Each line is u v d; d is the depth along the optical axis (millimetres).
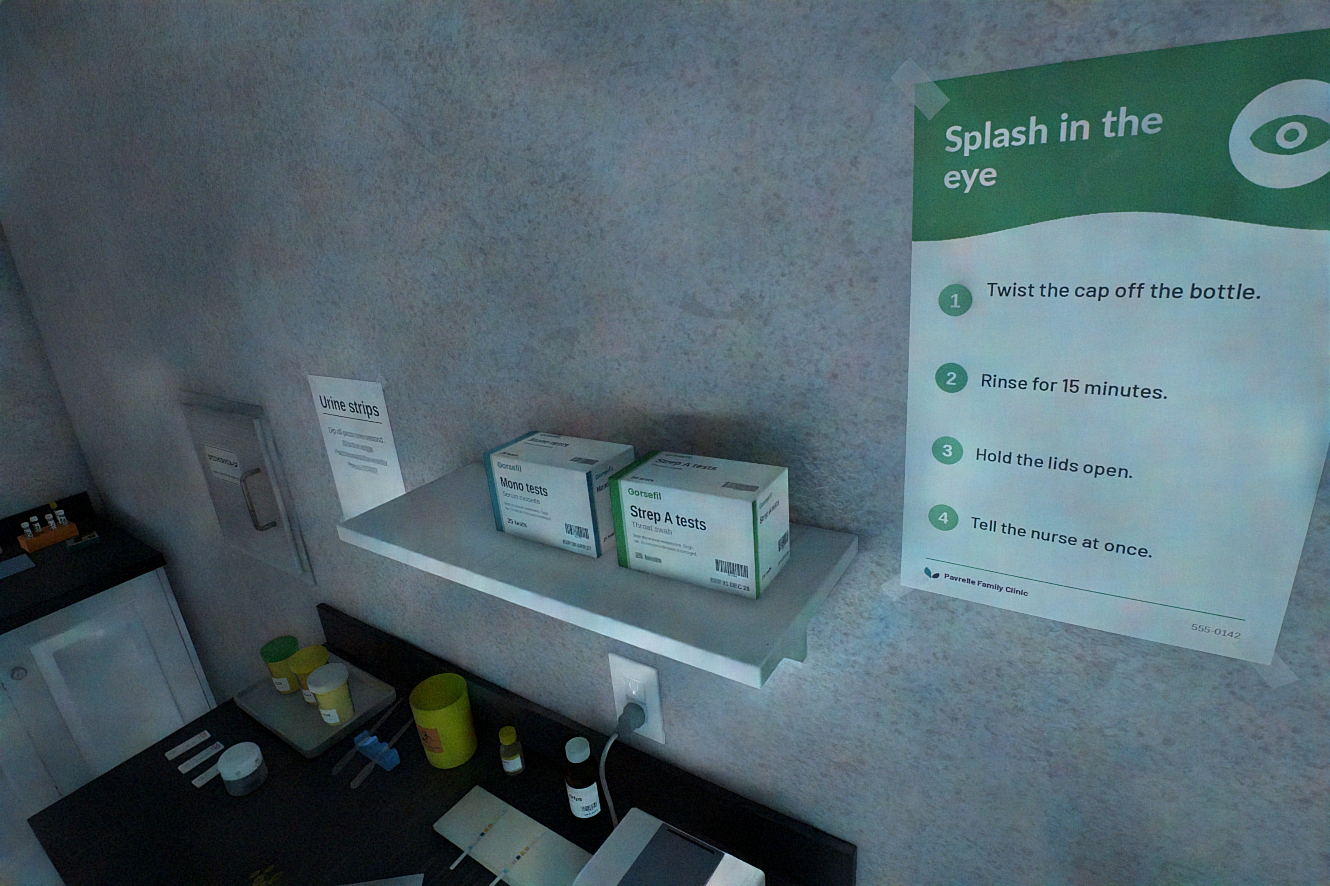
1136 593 512
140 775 1071
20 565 1856
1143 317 455
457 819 934
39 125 1500
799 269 586
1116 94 424
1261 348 422
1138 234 441
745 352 642
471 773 1032
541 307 773
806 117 541
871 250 546
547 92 674
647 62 602
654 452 639
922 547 603
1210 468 459
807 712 743
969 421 544
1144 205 434
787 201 572
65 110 1384
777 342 620
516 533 693
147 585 1885
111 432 1896
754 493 530
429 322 896
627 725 874
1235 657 486
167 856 917
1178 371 452
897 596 634
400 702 1205
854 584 656
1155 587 503
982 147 477
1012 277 493
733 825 850
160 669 1941
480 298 825
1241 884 533
